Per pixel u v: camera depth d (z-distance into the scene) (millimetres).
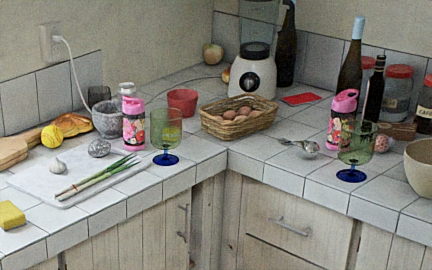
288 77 2781
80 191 2188
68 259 2158
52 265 2122
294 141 2372
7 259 1954
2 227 2041
